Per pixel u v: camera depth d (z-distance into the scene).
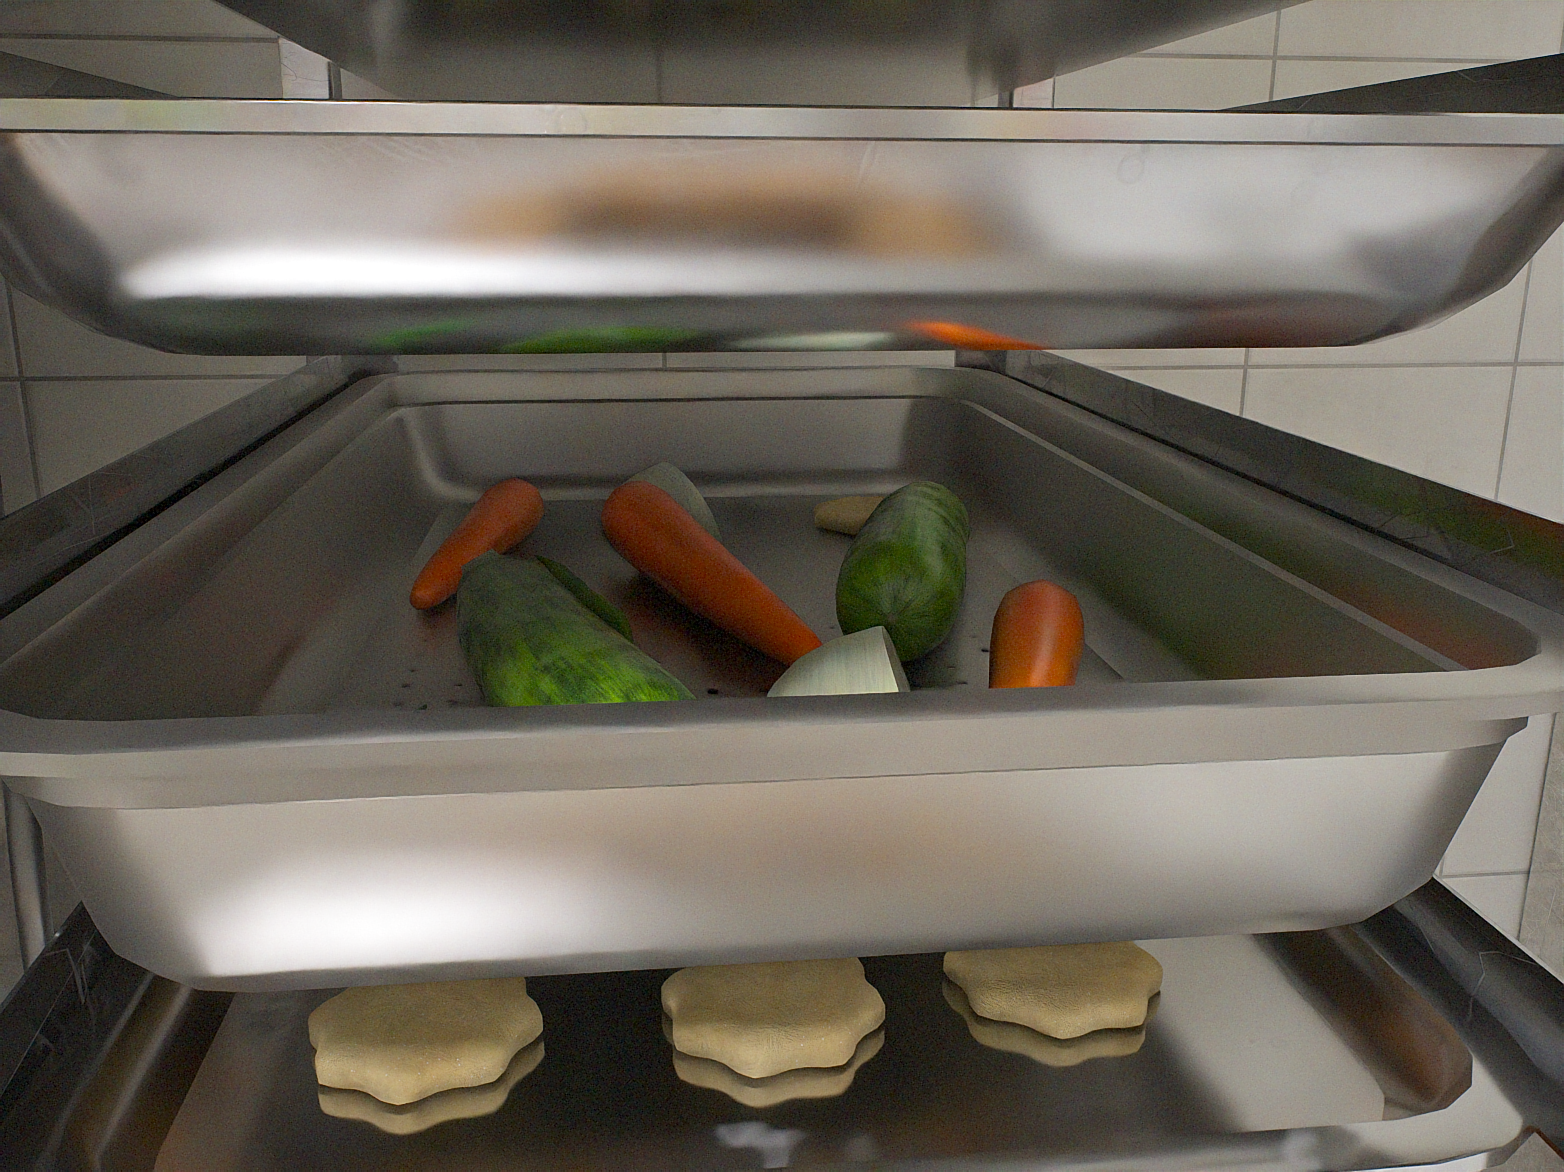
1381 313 0.248
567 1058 0.324
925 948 0.271
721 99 0.599
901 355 0.911
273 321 0.227
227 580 0.386
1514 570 0.308
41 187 0.206
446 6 0.326
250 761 0.216
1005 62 0.445
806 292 0.230
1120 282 0.235
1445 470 0.980
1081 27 0.359
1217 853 0.264
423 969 0.257
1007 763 0.246
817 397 0.732
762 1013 0.328
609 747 0.223
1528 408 0.974
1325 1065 0.323
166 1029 0.325
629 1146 0.294
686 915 0.256
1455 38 0.898
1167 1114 0.305
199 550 0.371
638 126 0.198
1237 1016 0.342
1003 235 0.227
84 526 0.333
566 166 0.212
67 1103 0.281
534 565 0.428
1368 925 0.354
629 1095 0.311
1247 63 0.887
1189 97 0.888
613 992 0.352
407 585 0.546
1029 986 0.339
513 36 0.382
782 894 0.256
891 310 0.237
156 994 0.326
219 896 0.242
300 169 0.207
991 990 0.339
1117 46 0.400
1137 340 0.252
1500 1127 0.276
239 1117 0.303
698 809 0.245
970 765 0.245
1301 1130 0.275
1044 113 0.204
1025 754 0.246
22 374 0.850
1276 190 0.227
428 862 0.243
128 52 0.809
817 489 0.726
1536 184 0.232
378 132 0.194
